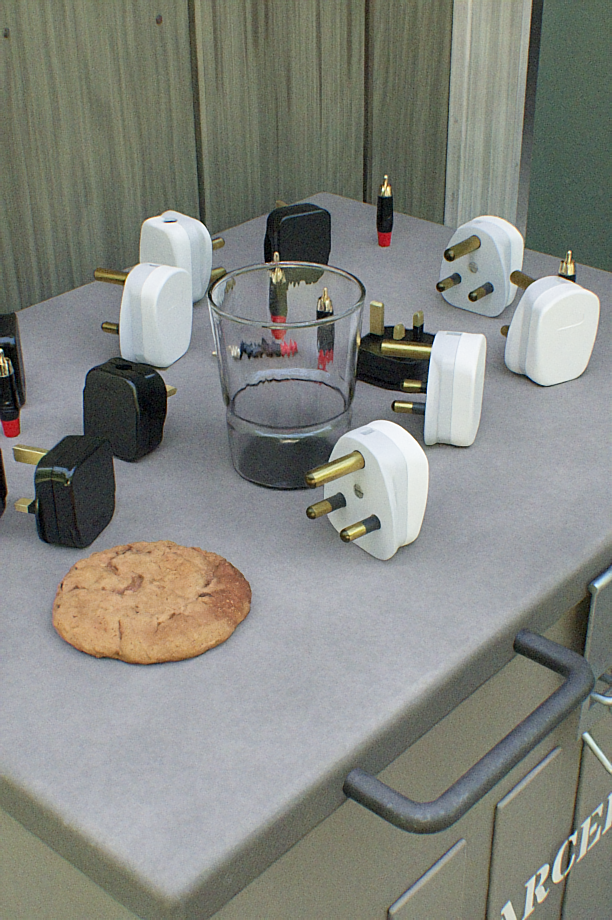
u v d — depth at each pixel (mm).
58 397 779
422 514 628
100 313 883
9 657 572
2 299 922
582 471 699
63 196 930
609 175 1269
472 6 1180
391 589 611
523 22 1264
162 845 478
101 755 519
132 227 989
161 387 704
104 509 651
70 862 505
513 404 764
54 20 874
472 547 639
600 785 774
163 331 794
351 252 970
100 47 910
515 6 1230
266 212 1097
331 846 554
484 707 623
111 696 549
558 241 1350
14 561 634
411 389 738
